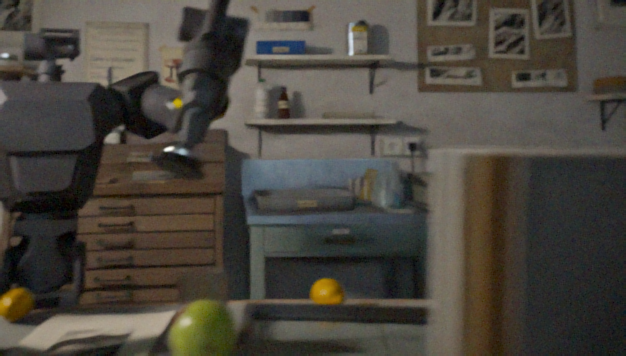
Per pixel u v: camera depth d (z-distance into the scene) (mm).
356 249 2355
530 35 3096
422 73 3051
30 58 1439
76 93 1409
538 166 370
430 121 3046
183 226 2353
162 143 2932
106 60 2983
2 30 2969
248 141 2989
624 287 382
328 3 3071
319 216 2330
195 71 1004
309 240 2348
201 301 787
